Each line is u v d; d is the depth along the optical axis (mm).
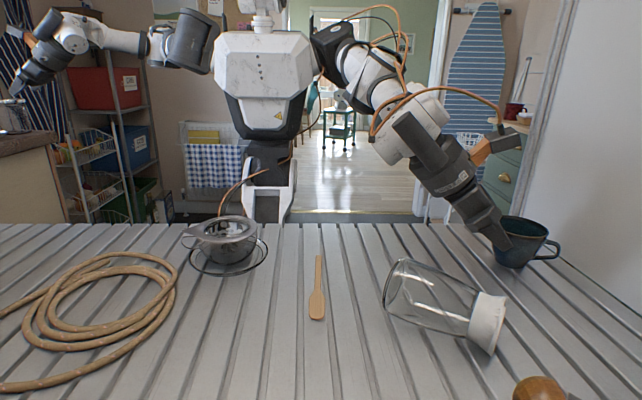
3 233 689
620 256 522
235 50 880
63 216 1267
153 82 2419
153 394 359
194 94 2449
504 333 452
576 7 605
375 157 4615
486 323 390
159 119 2514
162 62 1155
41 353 407
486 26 2178
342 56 865
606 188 546
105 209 2333
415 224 765
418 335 445
